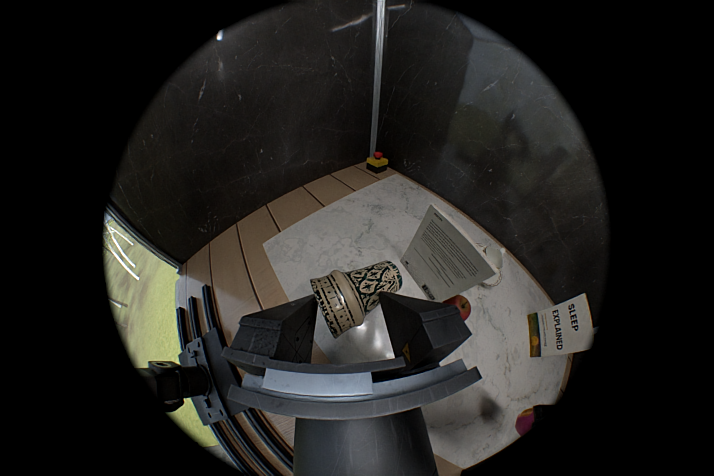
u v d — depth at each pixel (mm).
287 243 357
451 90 220
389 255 339
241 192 358
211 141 201
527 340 180
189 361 128
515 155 204
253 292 277
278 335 52
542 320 162
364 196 468
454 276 187
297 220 405
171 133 105
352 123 445
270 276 303
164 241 214
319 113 347
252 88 177
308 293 284
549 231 199
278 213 425
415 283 298
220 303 251
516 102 117
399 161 543
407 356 71
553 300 216
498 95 140
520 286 271
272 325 54
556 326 115
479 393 143
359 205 441
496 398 122
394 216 415
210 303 239
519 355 165
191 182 218
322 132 406
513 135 178
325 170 534
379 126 495
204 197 272
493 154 254
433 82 235
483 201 359
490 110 184
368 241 362
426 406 150
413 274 296
